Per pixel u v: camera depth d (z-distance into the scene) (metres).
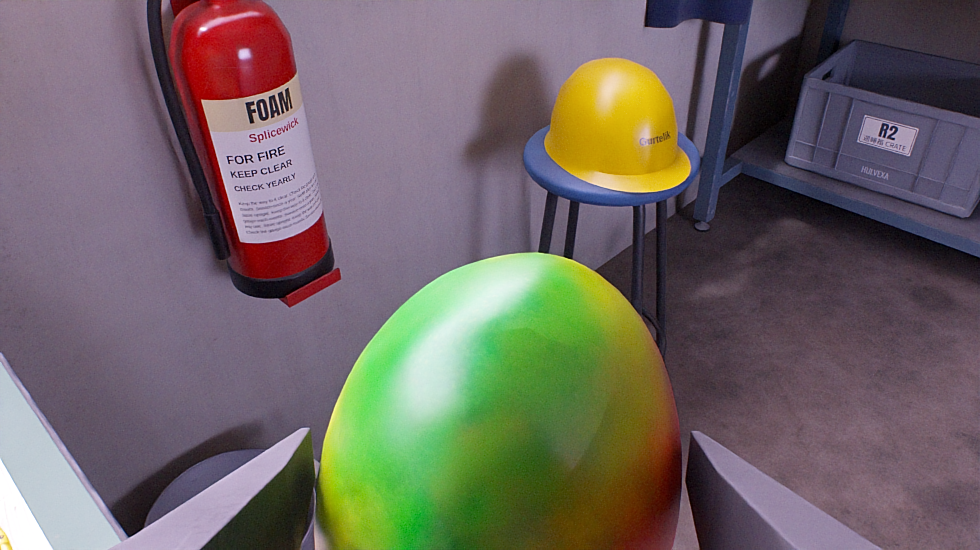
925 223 1.787
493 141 1.451
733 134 2.260
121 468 1.132
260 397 1.283
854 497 1.365
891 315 1.778
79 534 0.376
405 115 1.255
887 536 1.296
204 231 1.066
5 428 0.438
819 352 1.684
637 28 1.648
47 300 0.940
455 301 0.102
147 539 0.088
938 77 1.997
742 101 2.209
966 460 1.421
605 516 0.097
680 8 1.645
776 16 2.139
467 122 1.374
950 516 1.322
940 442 1.459
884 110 1.797
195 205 1.038
